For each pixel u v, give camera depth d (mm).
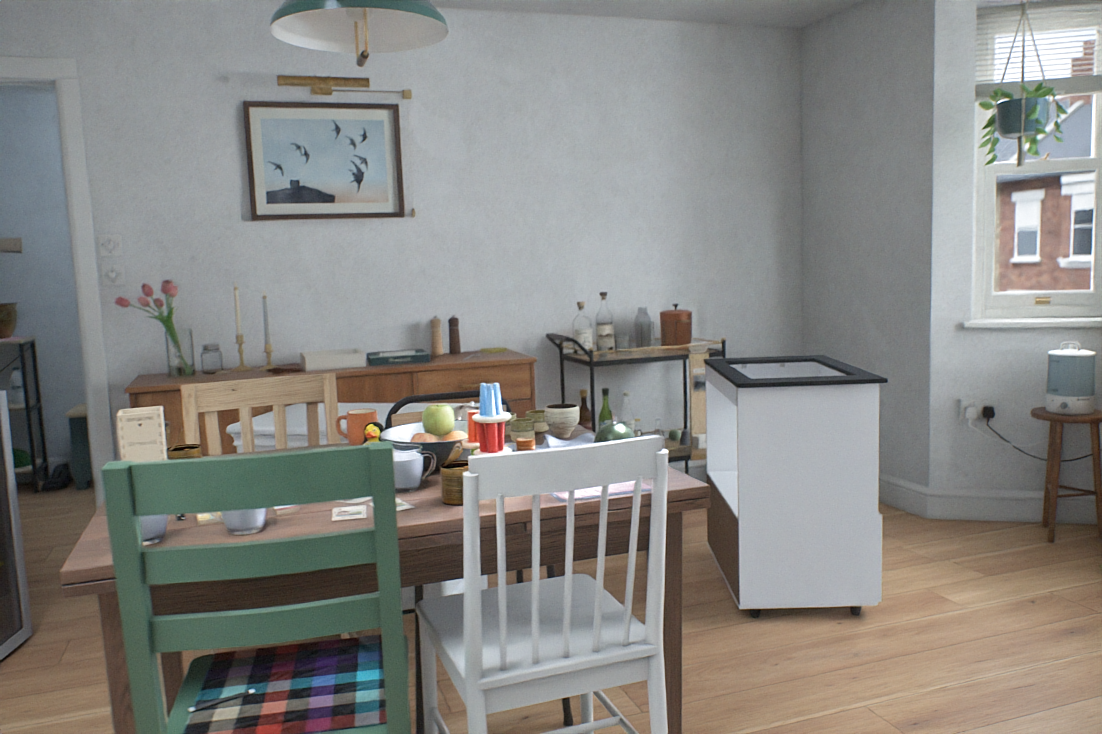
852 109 4248
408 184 4008
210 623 1318
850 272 4350
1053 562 3355
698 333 4564
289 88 3804
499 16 4067
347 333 3986
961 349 3845
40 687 2644
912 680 2485
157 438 1853
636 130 4342
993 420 3849
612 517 1757
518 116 4143
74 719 2445
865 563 2882
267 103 3757
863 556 2879
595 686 1711
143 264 3686
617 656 1709
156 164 3665
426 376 3666
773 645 2739
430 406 2065
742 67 4495
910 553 3512
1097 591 3063
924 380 3926
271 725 1482
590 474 1595
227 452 3467
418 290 4071
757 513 2870
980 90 3764
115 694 1527
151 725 1331
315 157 3860
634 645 1737
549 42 4156
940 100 3745
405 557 1688
